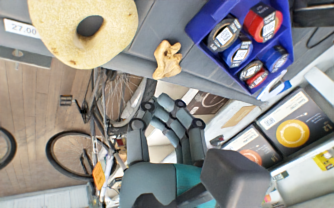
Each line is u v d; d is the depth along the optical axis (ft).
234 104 2.454
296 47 1.306
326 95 2.246
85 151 4.801
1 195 7.761
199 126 0.497
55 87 3.904
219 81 1.294
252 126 3.446
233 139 3.785
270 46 1.132
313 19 0.871
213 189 0.197
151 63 0.894
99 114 3.328
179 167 0.370
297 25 0.969
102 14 0.496
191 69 1.051
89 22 0.587
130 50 0.770
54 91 3.986
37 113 4.318
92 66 0.624
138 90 5.095
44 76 3.529
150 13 0.654
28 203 8.385
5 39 0.508
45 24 0.430
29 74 3.327
